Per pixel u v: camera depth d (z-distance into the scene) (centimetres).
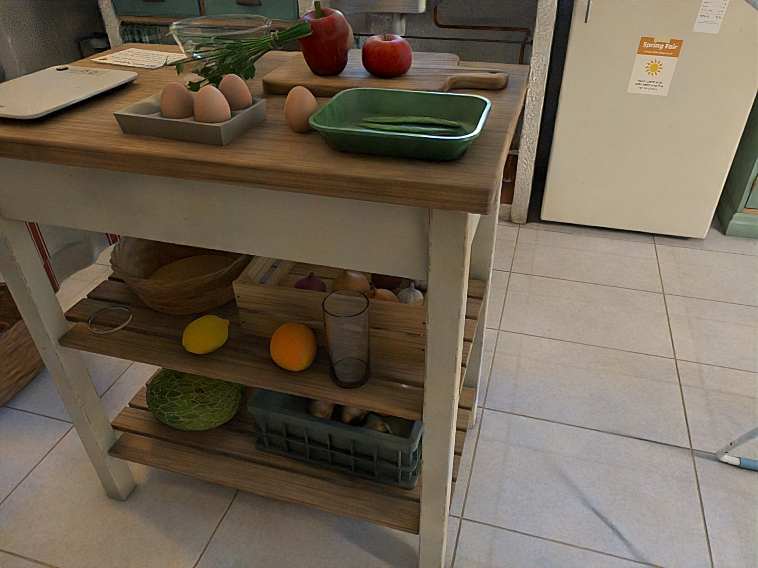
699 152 194.2
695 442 140.5
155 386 119.1
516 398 153.3
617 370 161.3
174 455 119.6
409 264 72.4
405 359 97.4
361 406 90.0
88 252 121.4
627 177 205.6
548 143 269.8
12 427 147.8
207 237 79.4
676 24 175.6
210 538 122.1
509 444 140.9
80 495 131.0
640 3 175.2
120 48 114.5
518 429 144.6
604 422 146.1
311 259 76.4
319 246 74.8
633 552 117.9
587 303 186.9
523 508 126.5
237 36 283.2
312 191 66.2
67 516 126.7
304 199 71.4
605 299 188.6
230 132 71.5
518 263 207.0
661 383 156.9
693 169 197.8
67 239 114.1
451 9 249.2
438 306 73.6
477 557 117.5
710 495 128.4
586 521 123.7
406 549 119.2
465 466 135.8
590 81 191.3
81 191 81.2
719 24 172.5
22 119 78.1
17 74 258.7
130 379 161.6
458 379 83.0
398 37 86.0
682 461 136.0
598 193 211.8
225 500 129.4
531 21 243.2
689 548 118.4
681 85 184.5
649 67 184.1
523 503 127.5
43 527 124.6
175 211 78.4
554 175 212.6
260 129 75.5
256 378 94.2
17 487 133.0
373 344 97.1
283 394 126.9
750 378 158.0
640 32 179.5
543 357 166.2
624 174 205.3
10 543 121.7
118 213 81.6
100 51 265.6
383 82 85.1
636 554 117.5
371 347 97.6
